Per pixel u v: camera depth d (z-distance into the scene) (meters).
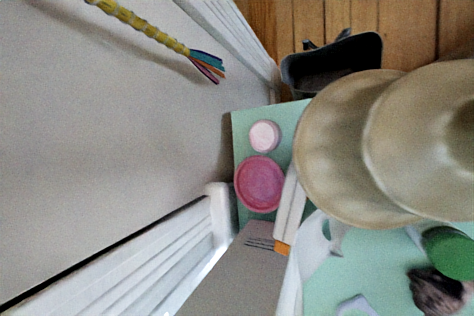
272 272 0.236
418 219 0.088
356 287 0.363
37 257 0.155
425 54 0.781
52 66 0.166
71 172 0.177
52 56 0.167
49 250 0.162
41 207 0.158
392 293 0.337
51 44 0.166
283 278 0.225
